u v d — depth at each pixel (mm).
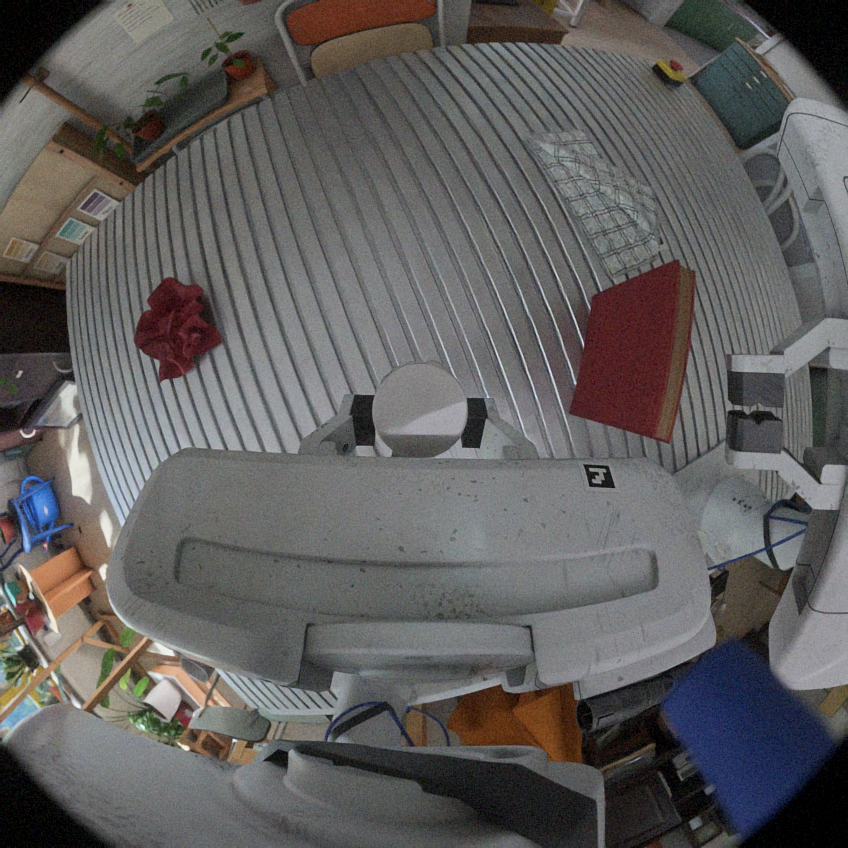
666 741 1291
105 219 411
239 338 457
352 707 364
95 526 1328
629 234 425
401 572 80
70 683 812
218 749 1495
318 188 424
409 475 102
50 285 594
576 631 64
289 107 392
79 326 447
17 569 836
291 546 81
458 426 131
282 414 474
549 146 389
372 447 480
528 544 84
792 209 355
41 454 1269
